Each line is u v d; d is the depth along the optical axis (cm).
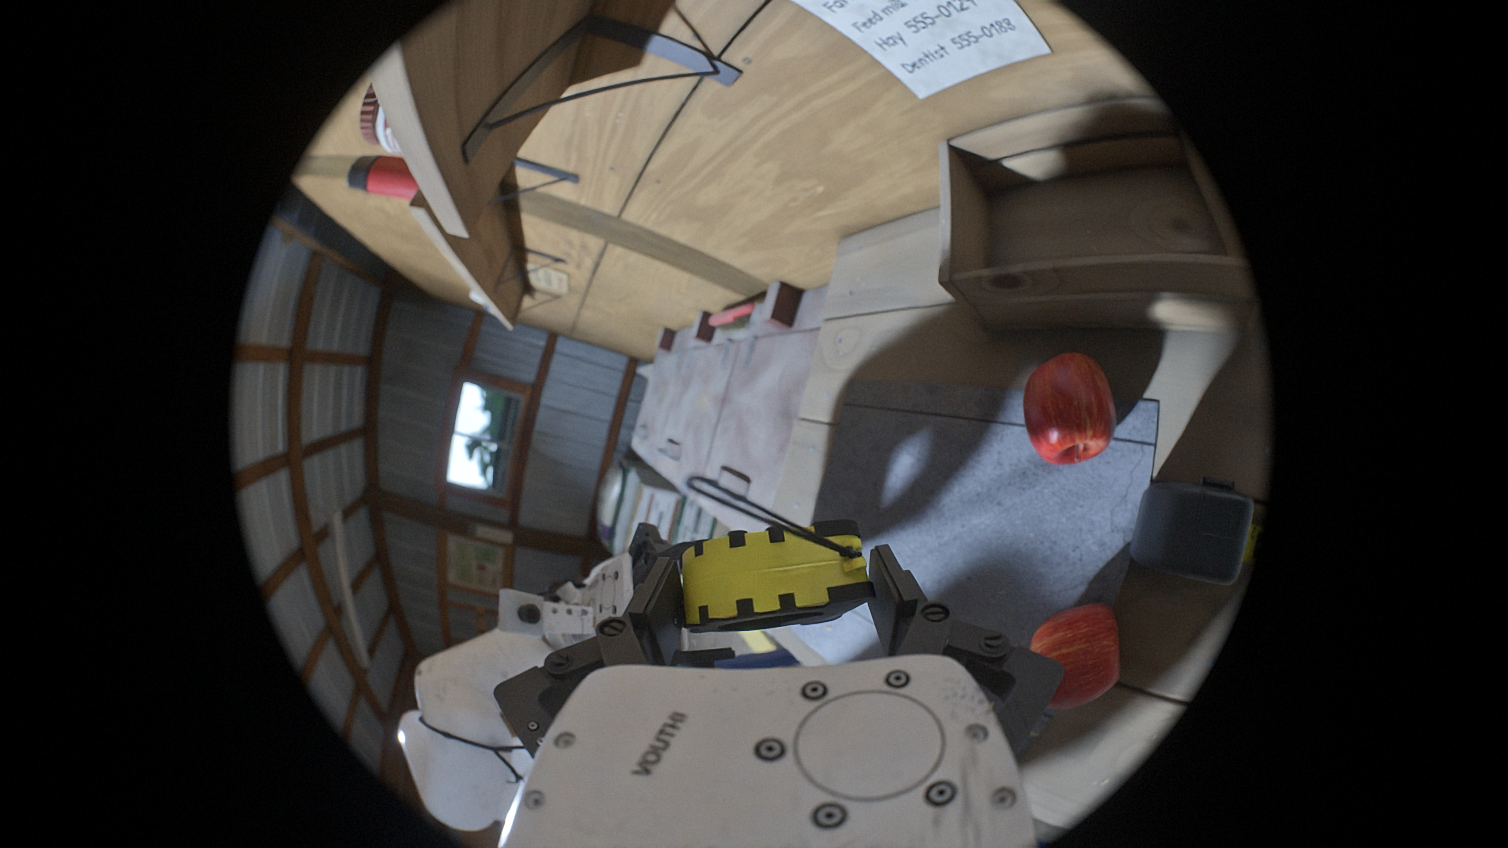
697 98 28.7
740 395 92.2
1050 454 18.4
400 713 114.5
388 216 56.3
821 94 25.3
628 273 93.9
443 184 14.9
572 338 260.2
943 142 25.1
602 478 293.9
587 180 48.5
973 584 24.9
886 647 10.4
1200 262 6.4
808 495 46.0
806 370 72.0
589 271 97.6
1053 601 18.3
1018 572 21.8
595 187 50.7
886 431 37.8
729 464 88.4
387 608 175.8
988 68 14.1
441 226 33.9
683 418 121.6
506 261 80.8
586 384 283.0
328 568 99.5
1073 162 17.9
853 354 45.2
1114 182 15.4
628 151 40.1
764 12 15.7
